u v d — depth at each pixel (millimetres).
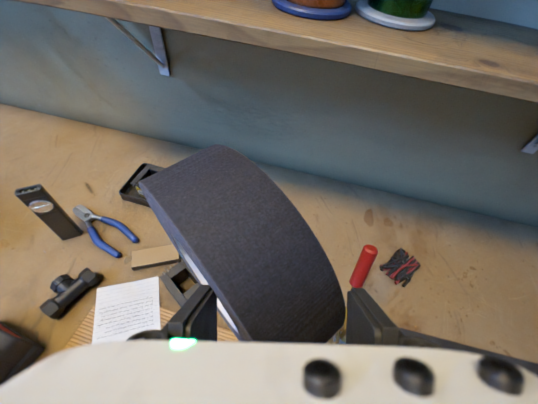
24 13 532
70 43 561
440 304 503
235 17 286
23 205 552
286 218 108
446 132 523
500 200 617
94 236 508
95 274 453
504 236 620
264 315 98
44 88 674
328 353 51
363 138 577
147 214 566
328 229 586
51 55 594
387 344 85
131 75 587
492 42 315
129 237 518
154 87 598
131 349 51
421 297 509
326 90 515
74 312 436
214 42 493
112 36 528
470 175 585
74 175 613
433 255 569
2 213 536
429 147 556
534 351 466
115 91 631
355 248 563
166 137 709
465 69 262
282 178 668
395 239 586
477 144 527
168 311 447
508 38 330
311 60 479
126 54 551
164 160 669
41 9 518
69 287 433
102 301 446
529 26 375
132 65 568
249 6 313
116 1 288
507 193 598
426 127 525
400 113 516
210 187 111
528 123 475
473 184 601
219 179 114
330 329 123
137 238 520
